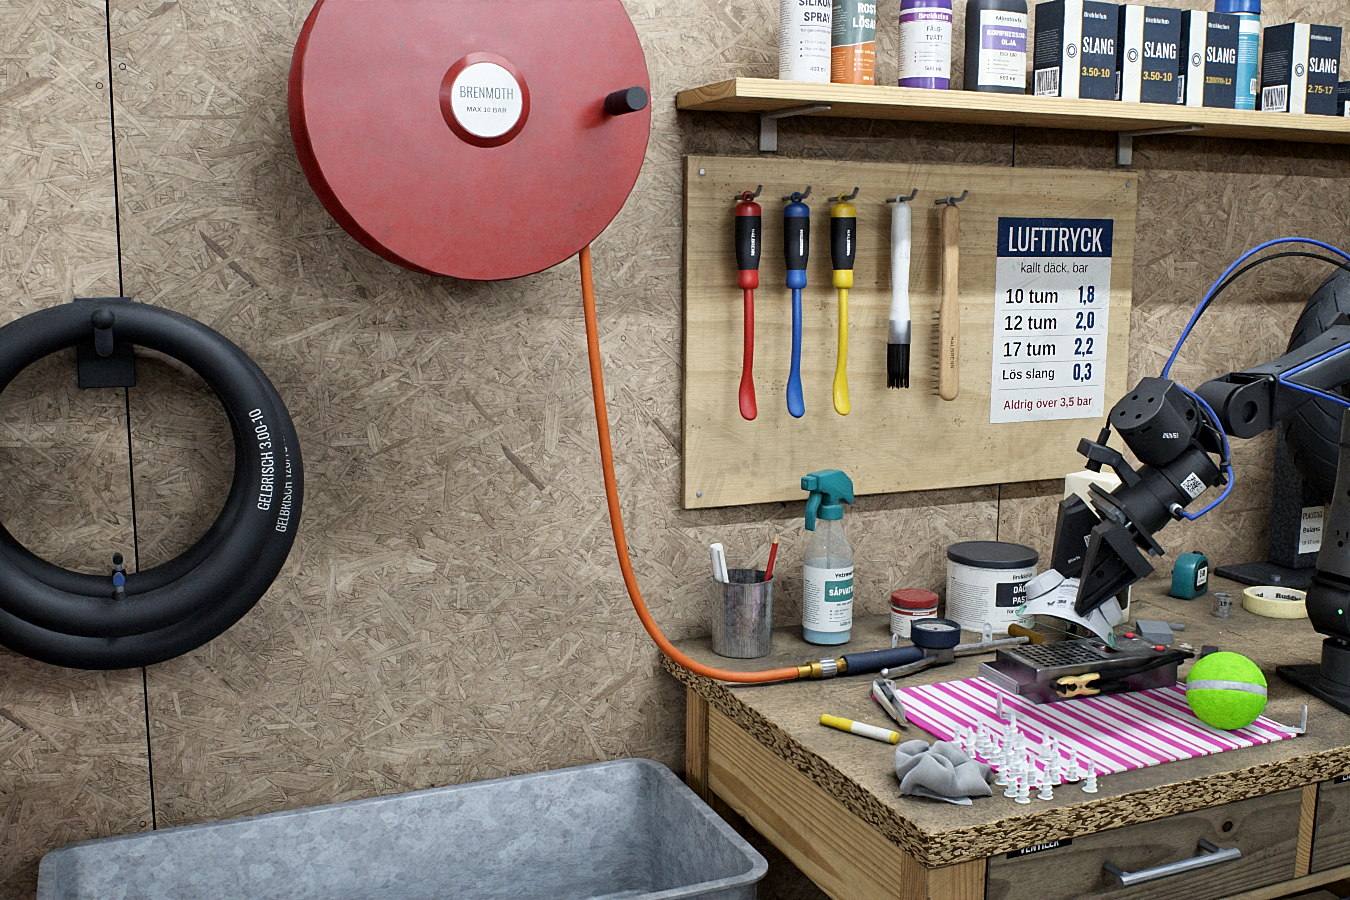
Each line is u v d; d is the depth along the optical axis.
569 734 1.748
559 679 1.730
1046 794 1.272
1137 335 2.026
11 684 1.469
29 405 1.435
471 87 1.384
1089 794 1.283
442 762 1.684
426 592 1.643
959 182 1.841
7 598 1.285
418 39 1.361
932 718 1.480
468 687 1.683
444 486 1.632
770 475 1.791
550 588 1.707
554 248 1.451
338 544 1.591
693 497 1.750
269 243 1.510
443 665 1.665
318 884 1.576
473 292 1.611
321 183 1.446
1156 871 1.308
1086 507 1.443
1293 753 1.383
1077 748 1.391
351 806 1.579
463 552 1.654
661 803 1.685
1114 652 1.580
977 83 1.723
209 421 1.512
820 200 1.760
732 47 1.696
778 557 1.833
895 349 1.784
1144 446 1.346
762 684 1.603
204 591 1.358
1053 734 1.431
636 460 1.728
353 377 1.569
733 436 1.760
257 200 1.498
